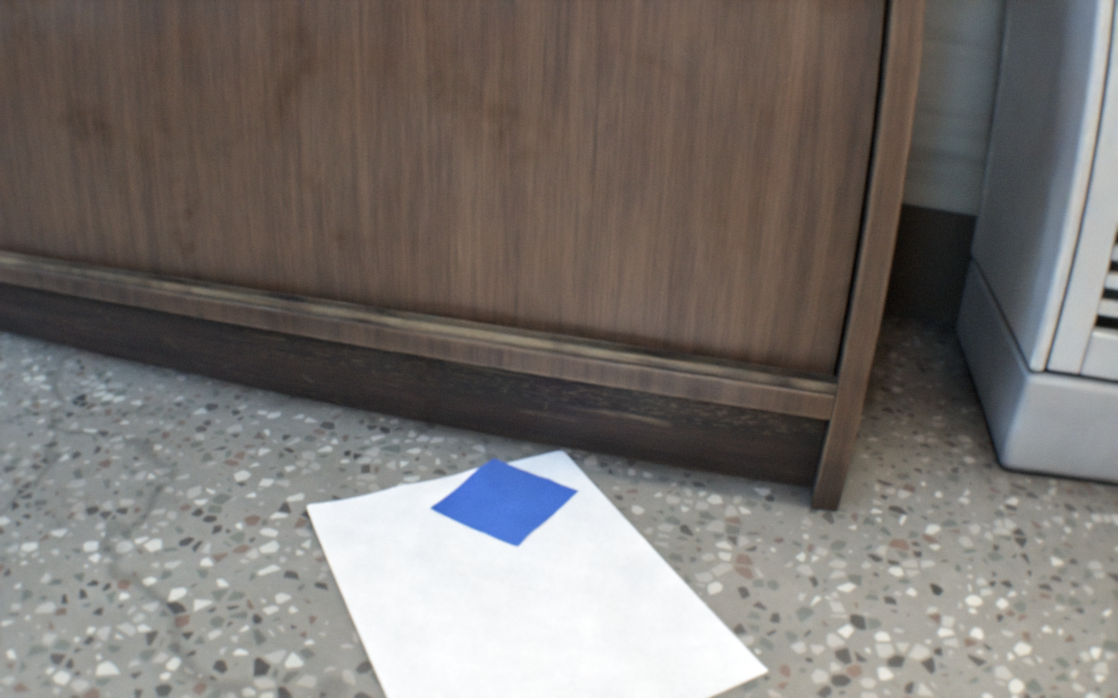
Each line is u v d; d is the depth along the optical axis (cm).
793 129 55.6
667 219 60.8
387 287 69.8
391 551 59.1
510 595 55.4
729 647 51.0
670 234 61.2
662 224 61.1
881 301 56.4
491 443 72.5
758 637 51.8
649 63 56.7
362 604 53.9
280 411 75.9
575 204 62.4
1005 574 56.0
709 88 56.2
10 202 79.5
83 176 74.9
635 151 59.5
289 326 71.7
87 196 75.7
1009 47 77.4
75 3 67.5
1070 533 59.8
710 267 61.3
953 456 70.9
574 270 64.5
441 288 68.4
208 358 79.8
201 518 61.1
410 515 62.7
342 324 70.0
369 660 49.5
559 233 63.6
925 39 85.5
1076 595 53.0
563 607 54.3
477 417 73.3
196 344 79.6
